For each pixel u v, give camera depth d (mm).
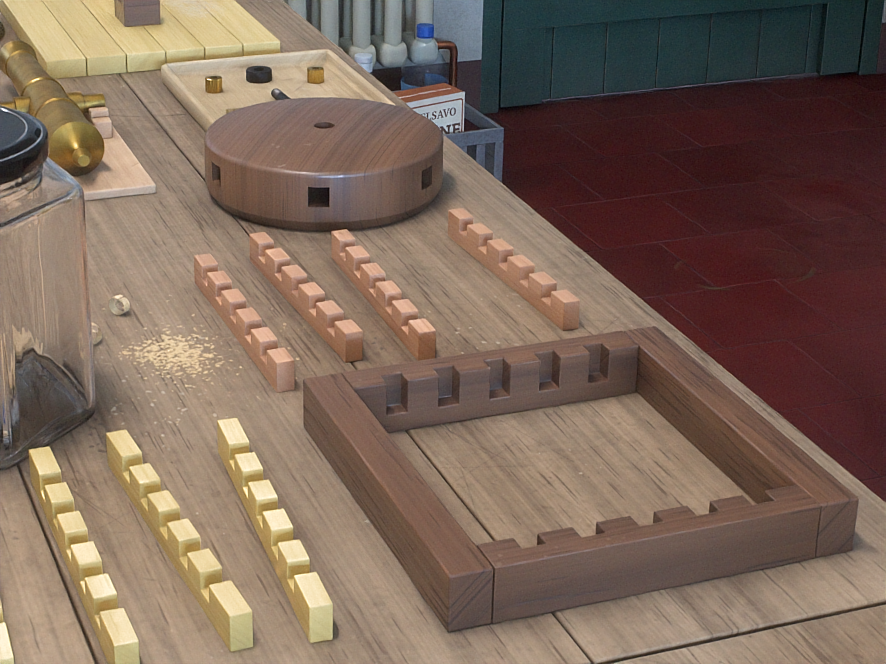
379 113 1015
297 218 948
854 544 688
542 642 626
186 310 863
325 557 672
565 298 850
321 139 972
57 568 662
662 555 651
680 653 622
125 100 1141
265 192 948
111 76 1184
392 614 640
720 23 3850
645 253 3070
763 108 3779
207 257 884
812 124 3694
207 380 798
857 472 2415
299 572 645
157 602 643
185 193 1000
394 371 759
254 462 705
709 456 742
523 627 634
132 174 1010
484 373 764
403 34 3515
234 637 615
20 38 1250
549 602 641
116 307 859
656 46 3816
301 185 941
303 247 935
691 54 3853
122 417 766
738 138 3607
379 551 676
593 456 745
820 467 694
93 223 958
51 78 1072
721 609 647
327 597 622
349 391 742
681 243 3113
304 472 728
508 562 629
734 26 3865
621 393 793
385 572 664
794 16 3909
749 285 2959
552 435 760
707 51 3865
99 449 741
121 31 1233
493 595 631
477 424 767
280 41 1263
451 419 767
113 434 723
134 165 1023
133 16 1242
